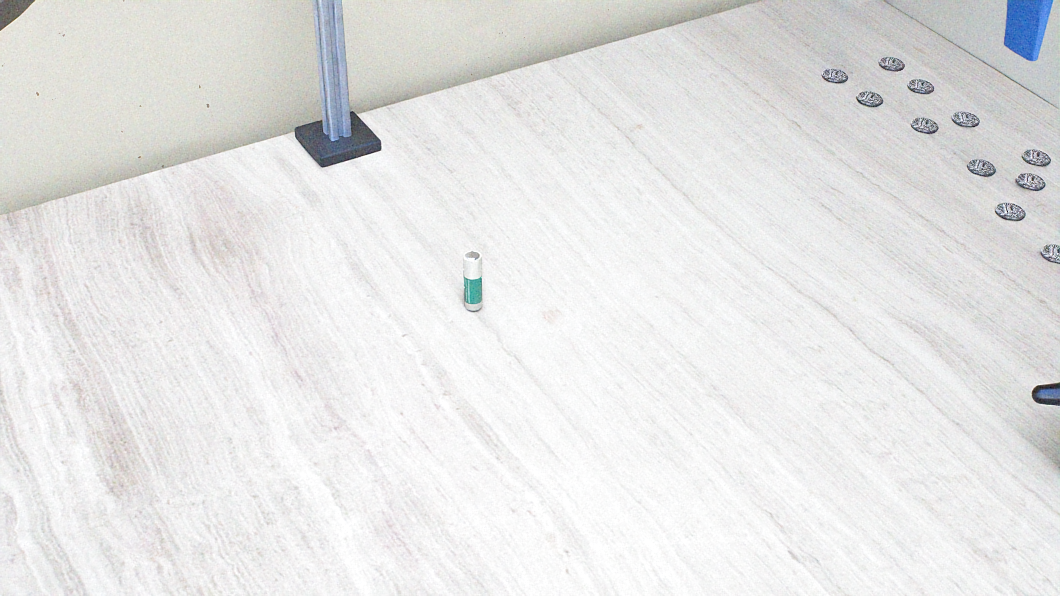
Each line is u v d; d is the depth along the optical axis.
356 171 1.397
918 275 1.280
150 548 1.036
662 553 1.036
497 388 1.166
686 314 1.238
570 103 1.493
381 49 1.526
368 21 1.501
